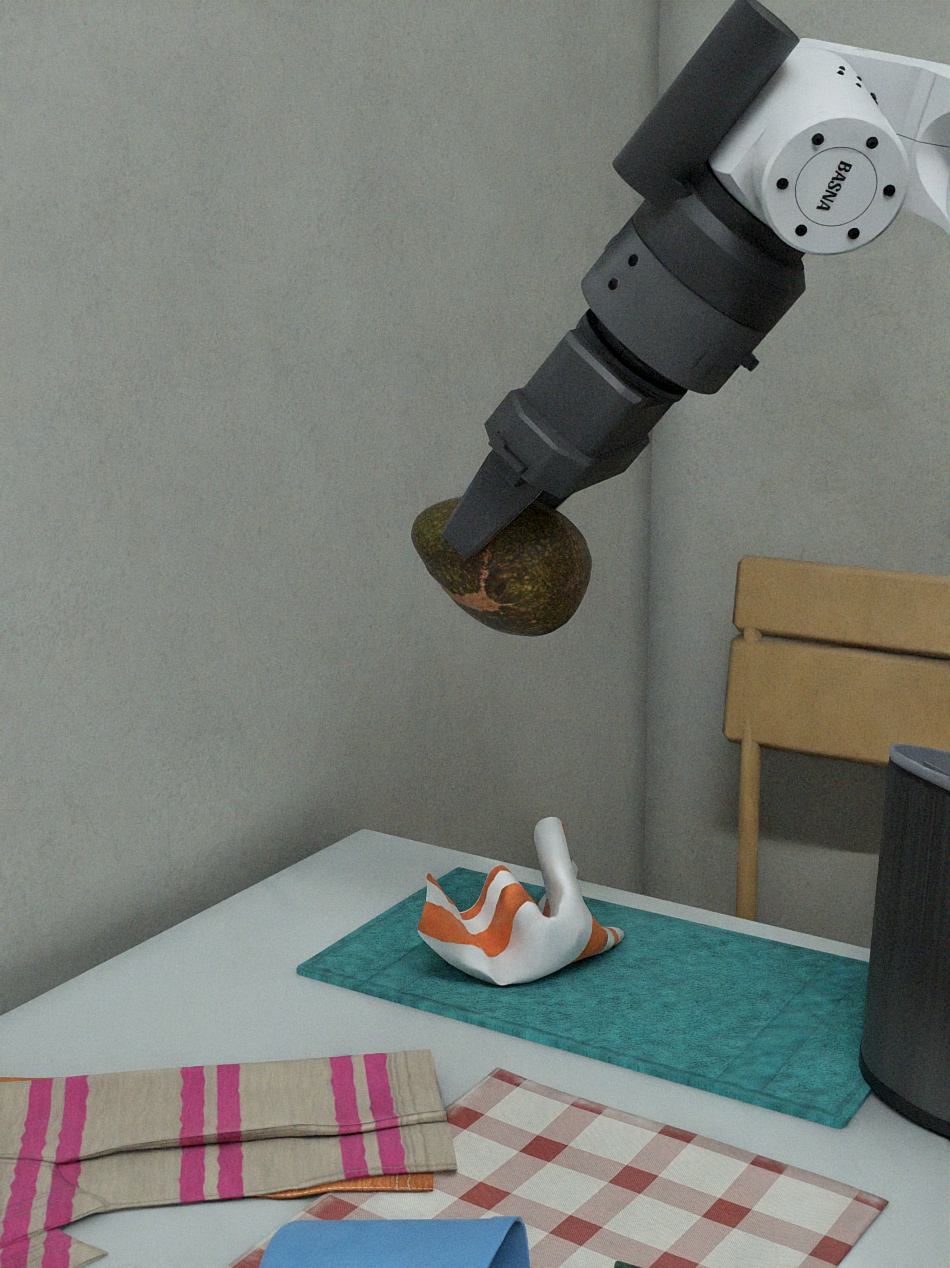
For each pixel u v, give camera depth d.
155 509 1.072
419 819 1.376
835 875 1.627
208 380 1.097
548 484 0.837
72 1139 0.839
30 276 0.962
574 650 1.557
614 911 1.111
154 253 1.041
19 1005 1.030
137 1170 0.819
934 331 1.461
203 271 1.080
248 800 1.188
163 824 1.117
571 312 1.472
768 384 1.555
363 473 1.250
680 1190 0.803
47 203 0.965
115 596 1.052
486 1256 0.649
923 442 1.488
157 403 1.061
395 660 1.317
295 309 1.161
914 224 1.450
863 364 1.502
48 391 0.984
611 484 1.575
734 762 1.660
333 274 1.190
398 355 1.268
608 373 0.823
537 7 1.363
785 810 1.641
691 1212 0.786
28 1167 0.815
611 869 1.681
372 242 1.223
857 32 1.441
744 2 0.754
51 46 0.952
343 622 1.254
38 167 0.956
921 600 1.444
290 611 1.200
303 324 1.170
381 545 1.281
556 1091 0.890
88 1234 0.778
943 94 0.809
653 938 1.070
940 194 0.831
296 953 1.062
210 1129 0.846
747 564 1.521
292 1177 0.810
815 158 0.738
